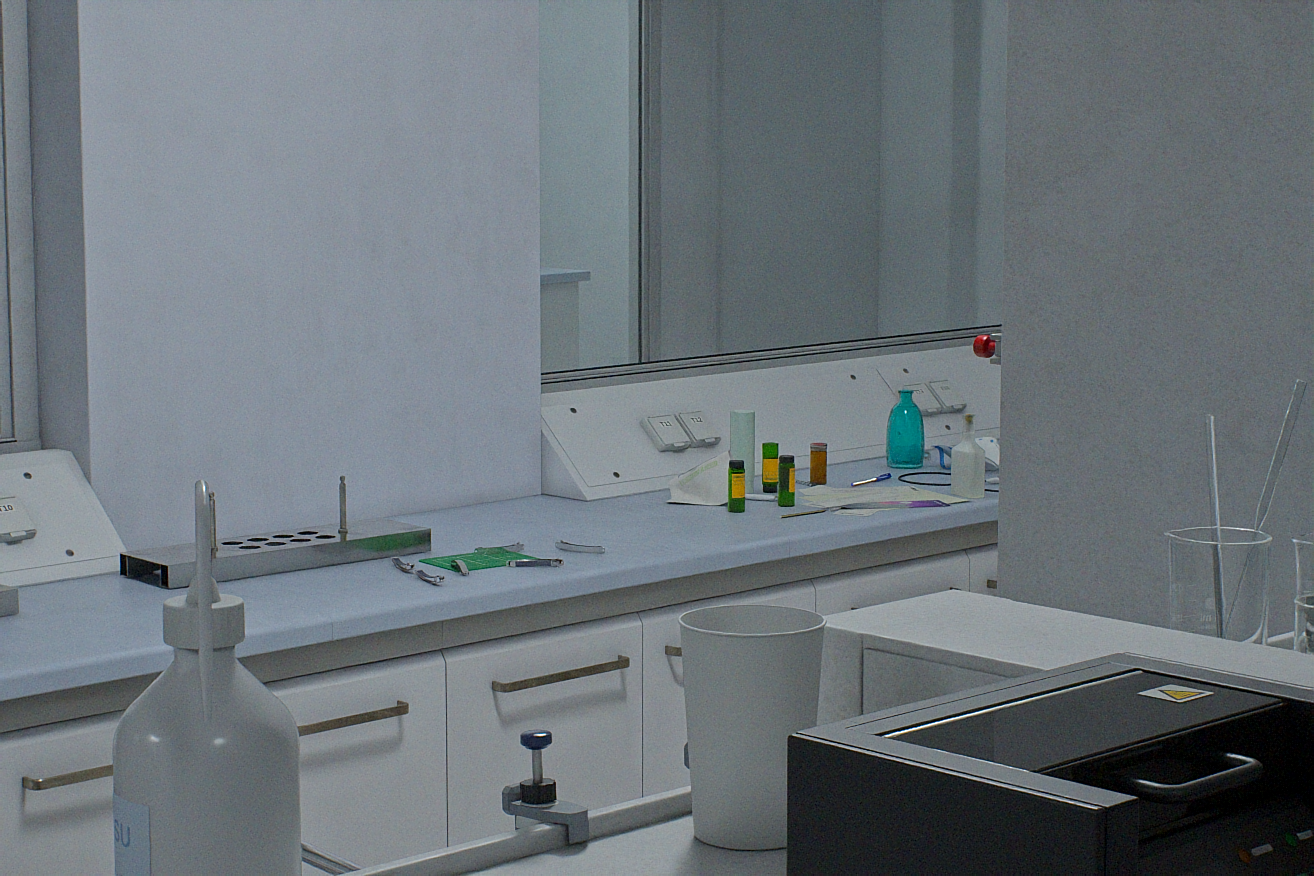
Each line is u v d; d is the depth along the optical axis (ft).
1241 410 8.626
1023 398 9.244
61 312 15.928
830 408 20.045
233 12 16.230
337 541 15.738
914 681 5.010
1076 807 3.512
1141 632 5.105
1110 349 8.967
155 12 15.858
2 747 13.177
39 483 15.680
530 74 17.873
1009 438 9.303
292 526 16.900
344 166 16.905
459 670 15.125
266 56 16.424
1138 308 8.872
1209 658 4.882
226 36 16.213
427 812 15.065
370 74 16.974
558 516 17.422
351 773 14.669
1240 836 3.952
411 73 17.195
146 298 16.007
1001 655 4.909
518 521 17.235
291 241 16.684
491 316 17.845
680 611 16.302
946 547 17.965
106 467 15.931
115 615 14.351
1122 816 3.523
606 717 15.939
